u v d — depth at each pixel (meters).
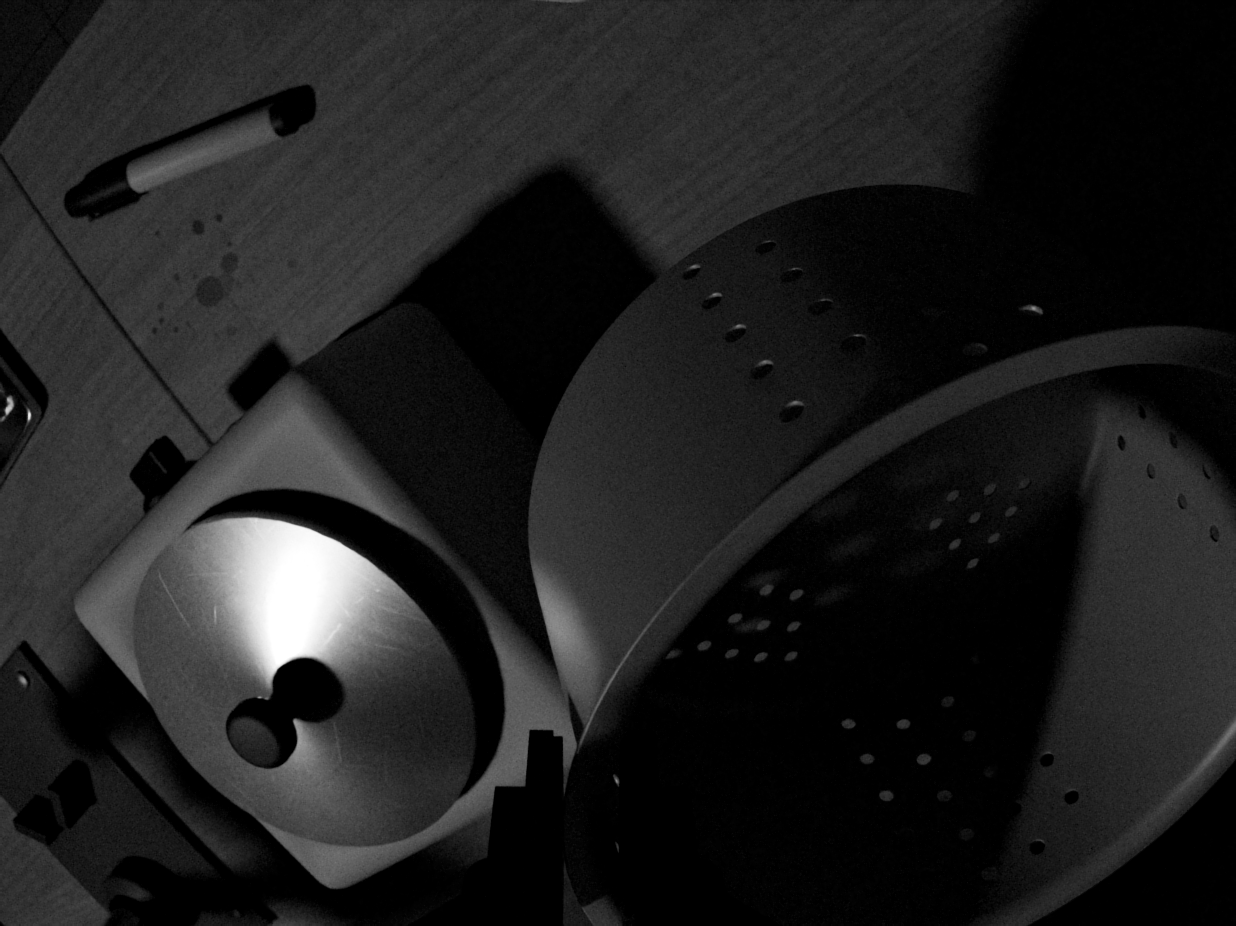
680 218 0.424
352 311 0.464
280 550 0.352
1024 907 0.274
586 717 0.209
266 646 0.364
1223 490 0.256
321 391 0.348
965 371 0.174
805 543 0.306
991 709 0.324
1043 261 0.209
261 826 0.597
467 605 0.363
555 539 0.239
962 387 0.160
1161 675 0.283
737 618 0.486
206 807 0.602
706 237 0.425
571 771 0.185
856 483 0.298
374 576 0.349
